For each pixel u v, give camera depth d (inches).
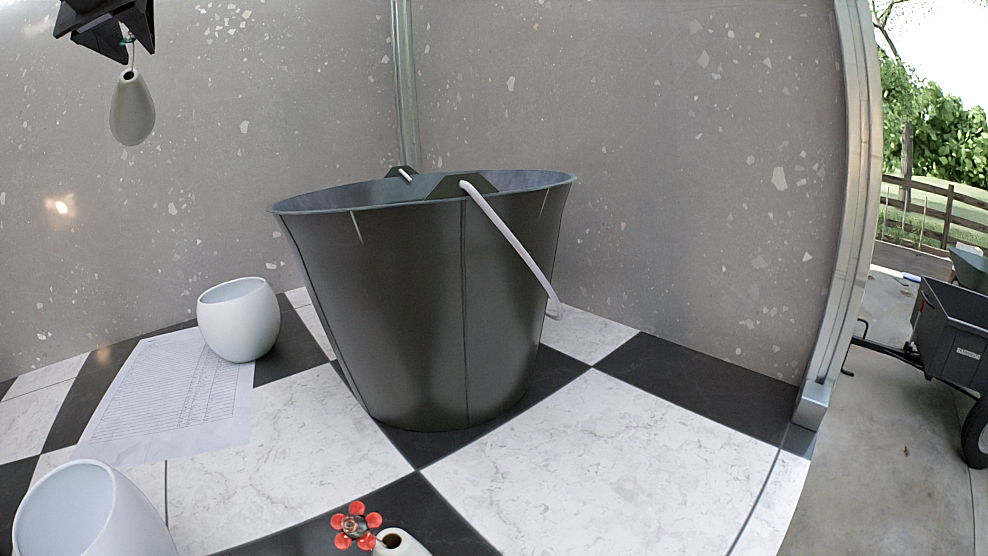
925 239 138.81
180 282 25.15
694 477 10.41
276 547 8.67
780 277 13.51
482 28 24.09
